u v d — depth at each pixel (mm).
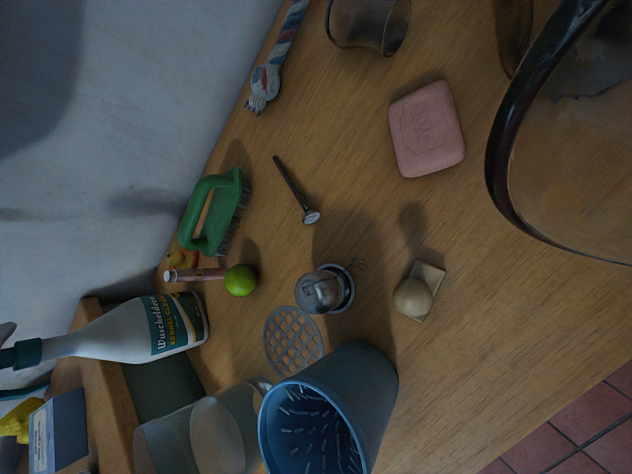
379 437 181
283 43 356
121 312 351
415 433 247
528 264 210
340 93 326
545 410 197
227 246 428
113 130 358
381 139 290
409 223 266
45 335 481
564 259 198
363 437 156
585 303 190
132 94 348
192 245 376
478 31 244
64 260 421
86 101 321
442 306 243
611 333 182
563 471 698
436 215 252
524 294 210
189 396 446
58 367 515
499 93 230
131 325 347
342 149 318
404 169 251
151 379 435
